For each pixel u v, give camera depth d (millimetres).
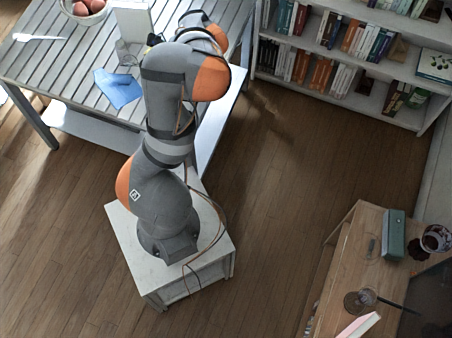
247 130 2564
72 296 2204
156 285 1666
